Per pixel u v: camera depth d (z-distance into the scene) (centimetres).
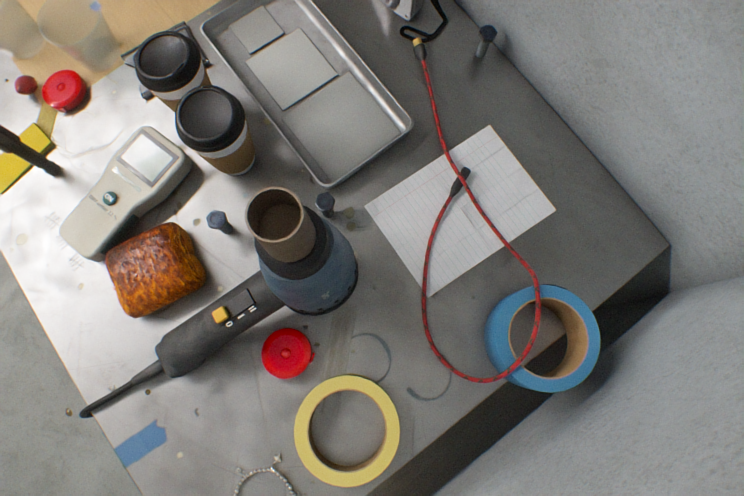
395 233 53.6
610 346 58.1
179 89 46.9
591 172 55.6
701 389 34.1
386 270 52.8
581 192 55.0
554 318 52.0
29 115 56.1
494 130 56.5
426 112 56.8
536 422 52.7
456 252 53.2
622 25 41.3
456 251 53.2
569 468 38.1
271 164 55.1
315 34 58.5
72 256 52.5
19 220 53.3
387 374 50.4
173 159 51.9
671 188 48.7
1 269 142.1
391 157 55.6
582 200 54.8
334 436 49.1
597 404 45.6
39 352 137.1
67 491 129.2
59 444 131.8
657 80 41.8
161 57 46.1
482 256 53.2
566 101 54.6
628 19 40.3
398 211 54.1
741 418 28.0
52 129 55.7
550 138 56.4
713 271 50.4
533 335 45.3
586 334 46.9
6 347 137.2
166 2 59.5
